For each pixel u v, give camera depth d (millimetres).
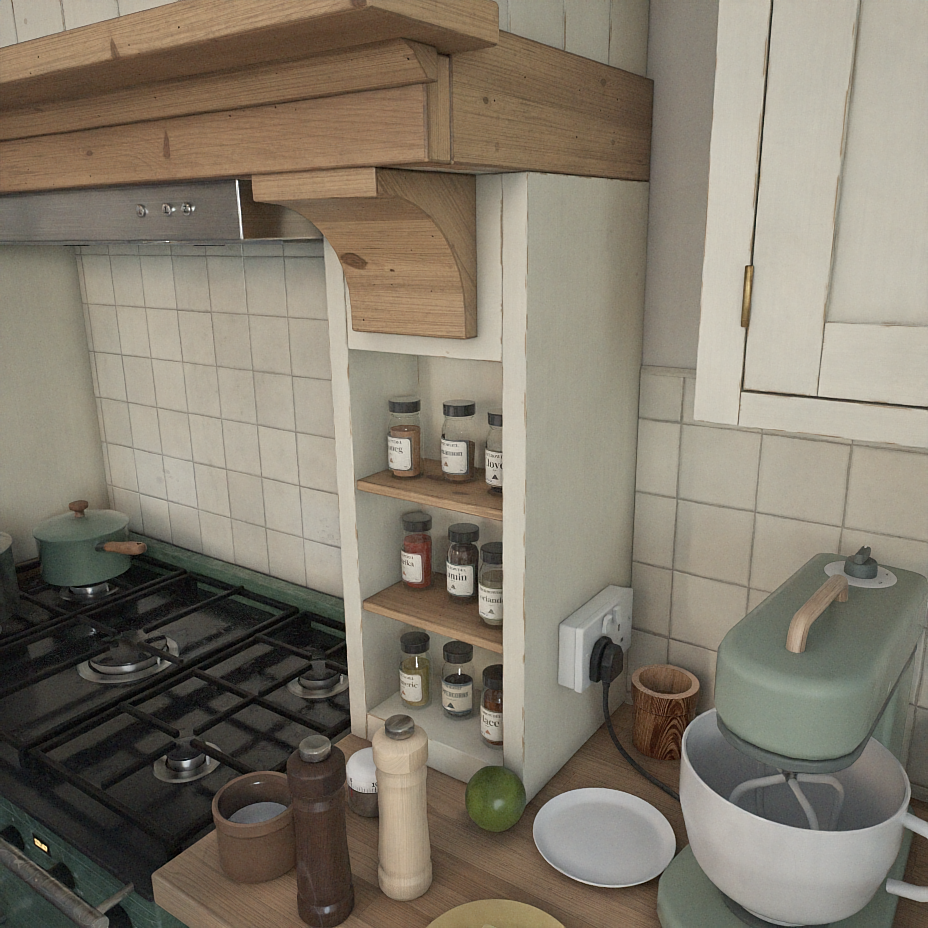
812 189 643
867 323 647
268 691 1269
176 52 664
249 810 960
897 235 624
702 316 715
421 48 642
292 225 947
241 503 1658
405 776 839
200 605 1556
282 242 998
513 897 878
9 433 1733
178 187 932
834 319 663
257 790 966
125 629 1555
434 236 821
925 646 977
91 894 1033
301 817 812
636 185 1015
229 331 1560
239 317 1535
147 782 1121
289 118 761
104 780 1060
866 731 706
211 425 1656
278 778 961
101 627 1475
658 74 1011
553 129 840
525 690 969
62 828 1037
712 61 973
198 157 843
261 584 1604
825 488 1001
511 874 909
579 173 896
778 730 693
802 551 1034
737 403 715
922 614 862
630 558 1173
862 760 831
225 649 1421
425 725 1106
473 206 849
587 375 981
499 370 1045
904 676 872
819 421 680
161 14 648
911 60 594
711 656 1139
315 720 1257
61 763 1164
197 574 1709
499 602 998
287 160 774
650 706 1081
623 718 1194
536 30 807
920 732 1002
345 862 841
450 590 1079
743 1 641
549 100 826
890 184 619
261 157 792
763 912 744
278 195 797
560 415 941
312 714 1273
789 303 672
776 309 679
